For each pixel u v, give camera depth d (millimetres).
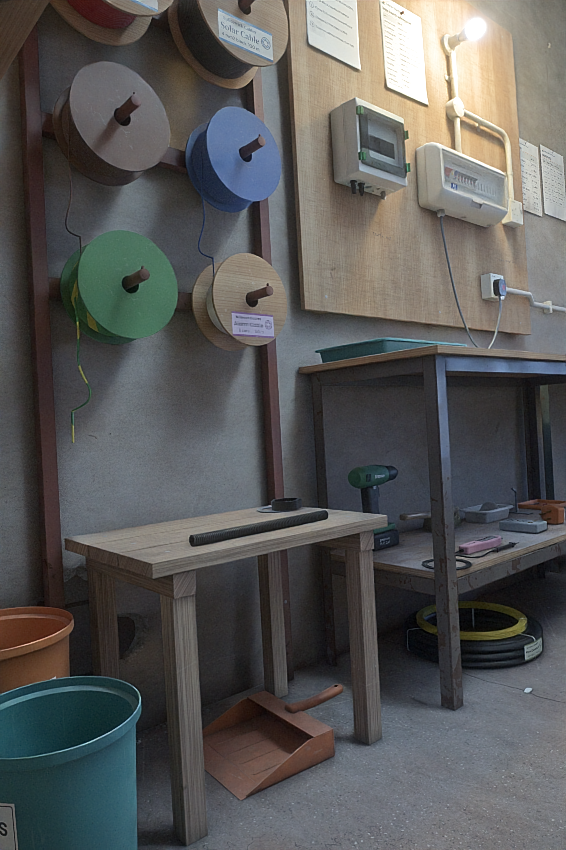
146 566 917
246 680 1493
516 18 2509
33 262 1168
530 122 2547
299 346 1651
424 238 1960
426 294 1954
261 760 1162
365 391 1815
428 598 1968
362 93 1795
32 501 1183
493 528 1839
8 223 1175
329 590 1615
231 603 1474
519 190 2371
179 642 941
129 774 742
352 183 1691
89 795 684
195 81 1467
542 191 2587
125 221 1334
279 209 1624
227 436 1486
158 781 1117
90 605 1186
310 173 1643
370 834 941
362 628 1207
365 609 1212
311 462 1663
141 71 1374
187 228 1436
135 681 1305
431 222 1988
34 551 1182
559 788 1027
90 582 1181
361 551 1204
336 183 1707
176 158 1386
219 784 1098
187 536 1119
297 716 1228
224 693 1450
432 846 905
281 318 1431
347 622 1726
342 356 1560
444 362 1353
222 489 1470
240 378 1520
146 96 1218
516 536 1699
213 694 1430
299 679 1541
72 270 1190
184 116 1443
